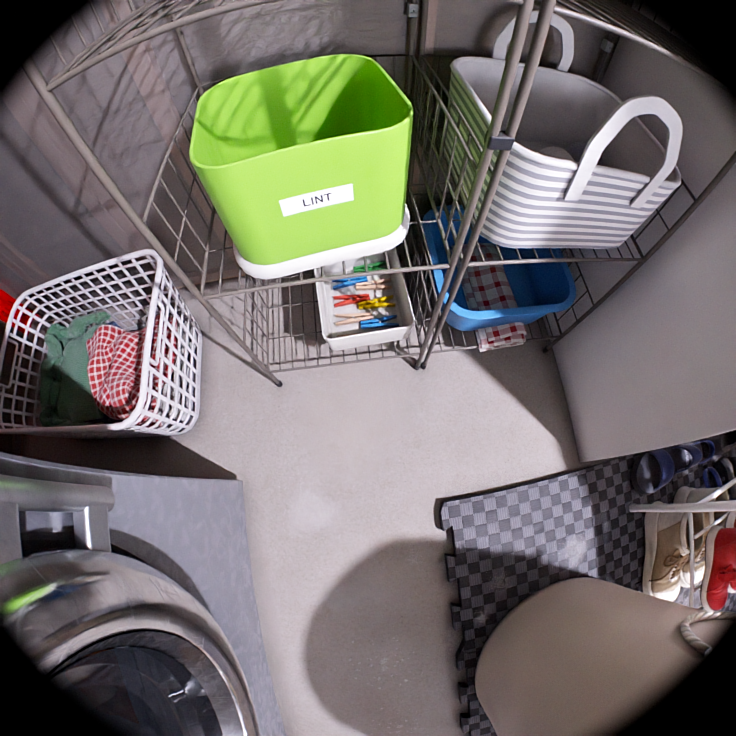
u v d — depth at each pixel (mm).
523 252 728
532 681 329
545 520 618
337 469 695
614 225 345
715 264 283
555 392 736
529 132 453
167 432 648
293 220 323
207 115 314
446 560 609
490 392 742
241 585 525
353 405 741
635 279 455
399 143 271
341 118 407
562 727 211
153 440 719
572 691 250
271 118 378
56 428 459
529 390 740
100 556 197
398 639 566
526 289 717
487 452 698
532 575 579
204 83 357
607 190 286
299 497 676
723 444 612
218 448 713
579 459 679
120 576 194
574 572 572
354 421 729
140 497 322
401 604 594
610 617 339
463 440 708
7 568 106
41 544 169
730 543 322
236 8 113
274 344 793
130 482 310
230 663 292
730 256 254
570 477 646
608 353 559
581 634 344
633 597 383
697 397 342
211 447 714
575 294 581
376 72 311
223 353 789
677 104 251
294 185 282
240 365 778
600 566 569
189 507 427
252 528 654
